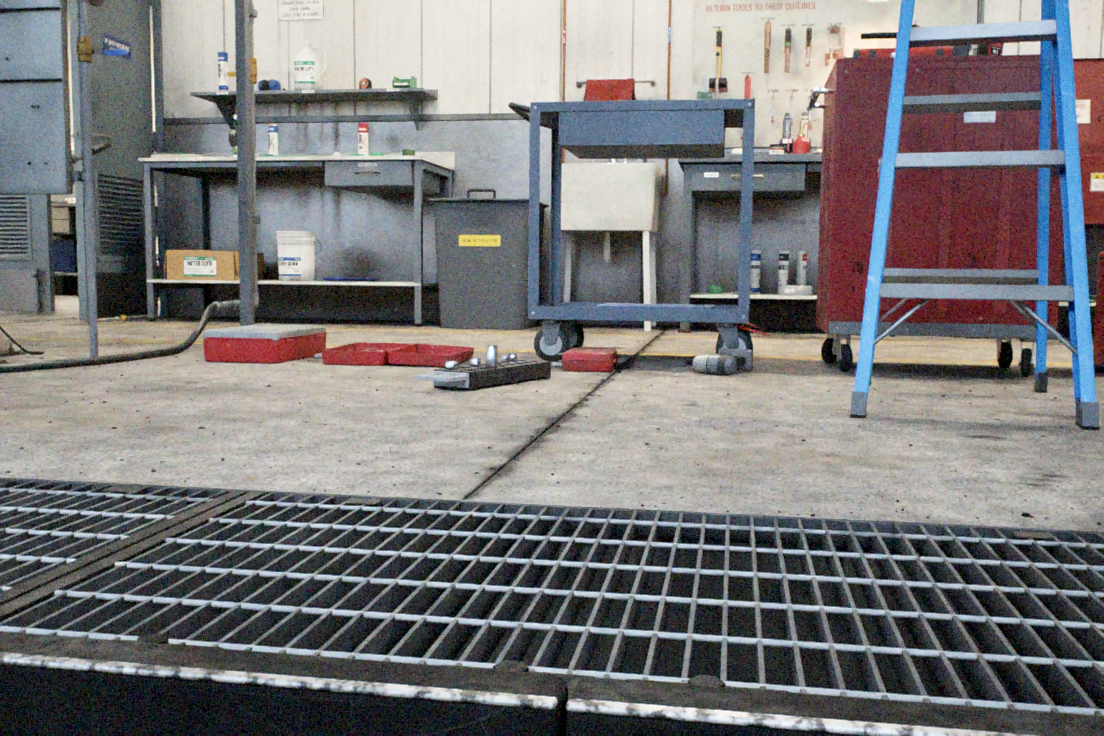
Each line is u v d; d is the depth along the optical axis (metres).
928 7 5.536
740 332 3.460
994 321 3.183
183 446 1.832
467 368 2.793
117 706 0.567
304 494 1.460
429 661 0.848
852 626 0.980
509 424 2.134
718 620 1.344
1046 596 1.085
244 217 4.066
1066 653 0.923
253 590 1.075
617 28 5.851
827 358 3.608
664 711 0.516
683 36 5.795
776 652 1.336
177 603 0.985
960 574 1.215
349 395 2.585
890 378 3.149
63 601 1.008
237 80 4.017
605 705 0.522
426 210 6.137
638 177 5.319
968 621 0.972
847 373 3.289
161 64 6.322
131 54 6.096
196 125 6.327
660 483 1.560
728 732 0.511
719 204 5.850
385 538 1.300
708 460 1.754
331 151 6.200
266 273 6.343
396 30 6.064
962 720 0.510
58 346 4.013
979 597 1.121
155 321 5.833
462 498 1.447
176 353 3.716
